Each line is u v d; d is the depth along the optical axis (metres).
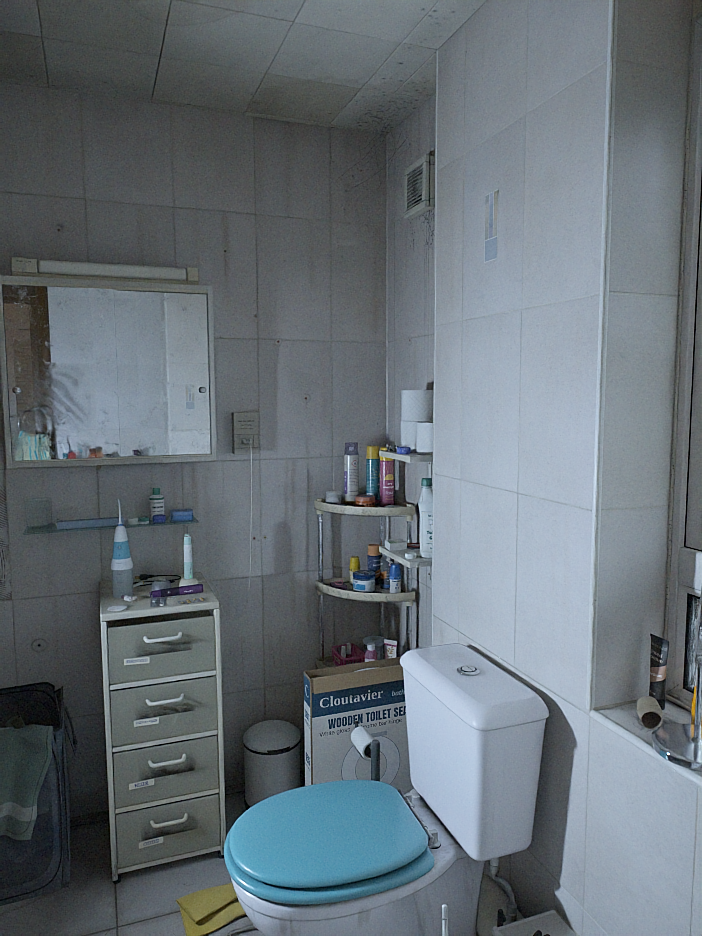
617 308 1.341
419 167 2.230
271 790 2.347
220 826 2.145
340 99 2.214
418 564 2.098
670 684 1.460
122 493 2.320
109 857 2.165
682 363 1.395
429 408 2.193
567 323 1.431
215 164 2.322
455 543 1.920
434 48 1.886
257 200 2.382
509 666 1.690
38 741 1.922
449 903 1.621
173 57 1.930
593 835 1.422
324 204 2.467
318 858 1.464
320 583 2.522
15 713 2.269
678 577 1.428
